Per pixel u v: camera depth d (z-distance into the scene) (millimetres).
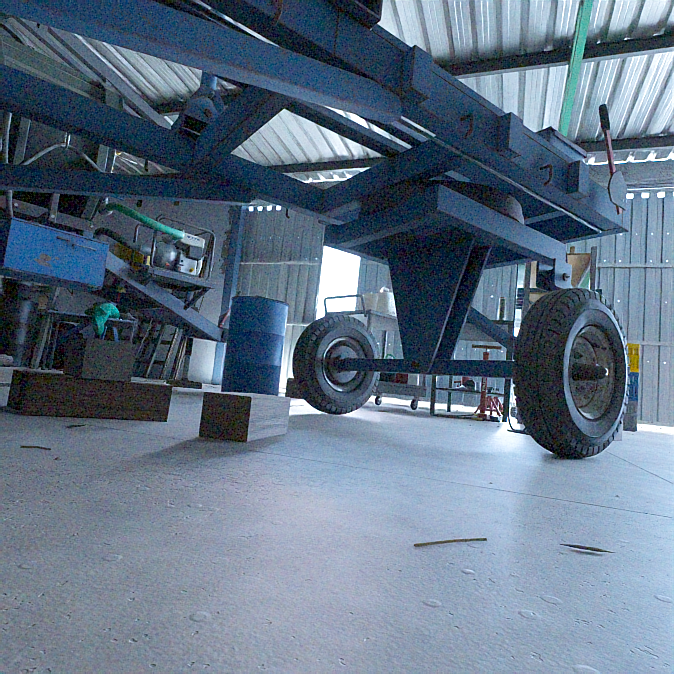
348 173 6821
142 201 8002
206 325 4276
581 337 1479
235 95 5334
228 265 7252
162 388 1302
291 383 4525
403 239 2329
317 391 2330
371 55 1206
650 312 5567
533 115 5094
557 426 1317
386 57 1236
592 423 1418
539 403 1314
